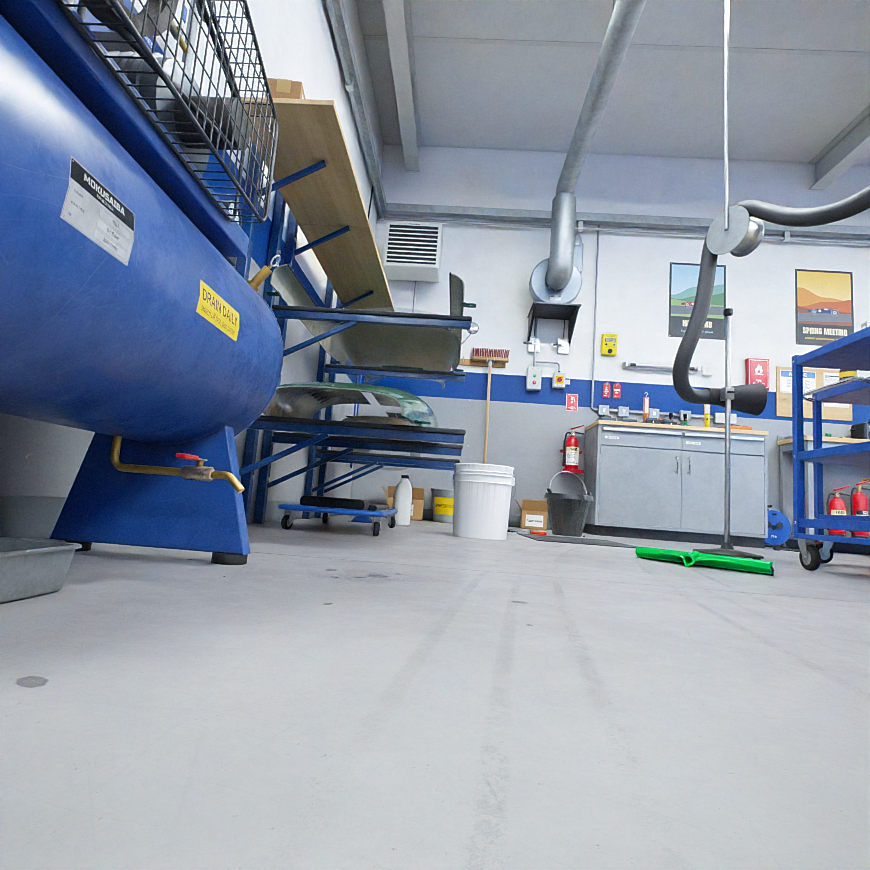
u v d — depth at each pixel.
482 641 0.608
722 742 0.376
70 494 1.098
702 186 4.985
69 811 0.243
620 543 3.060
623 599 1.001
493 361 4.757
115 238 0.609
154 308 0.709
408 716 0.380
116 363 0.703
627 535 4.188
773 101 4.287
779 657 0.640
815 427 2.763
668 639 0.691
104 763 0.286
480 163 5.103
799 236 4.886
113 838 0.227
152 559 1.052
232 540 1.072
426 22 3.819
